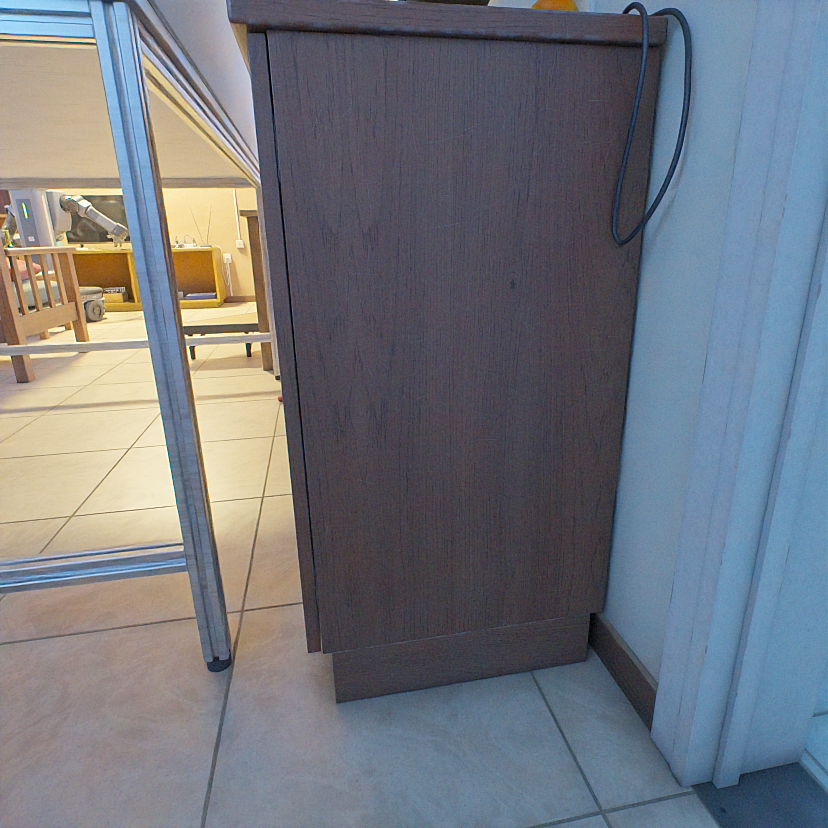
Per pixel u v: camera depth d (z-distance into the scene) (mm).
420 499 692
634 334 690
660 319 636
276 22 502
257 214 2457
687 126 568
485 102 566
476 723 730
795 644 603
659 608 681
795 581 573
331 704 764
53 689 799
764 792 633
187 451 715
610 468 733
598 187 616
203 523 749
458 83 556
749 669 586
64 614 959
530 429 692
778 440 513
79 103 978
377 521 689
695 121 556
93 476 1521
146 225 635
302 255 577
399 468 673
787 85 431
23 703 775
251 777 662
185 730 728
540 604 780
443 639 765
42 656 863
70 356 3127
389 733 717
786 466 511
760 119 461
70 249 3060
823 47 409
